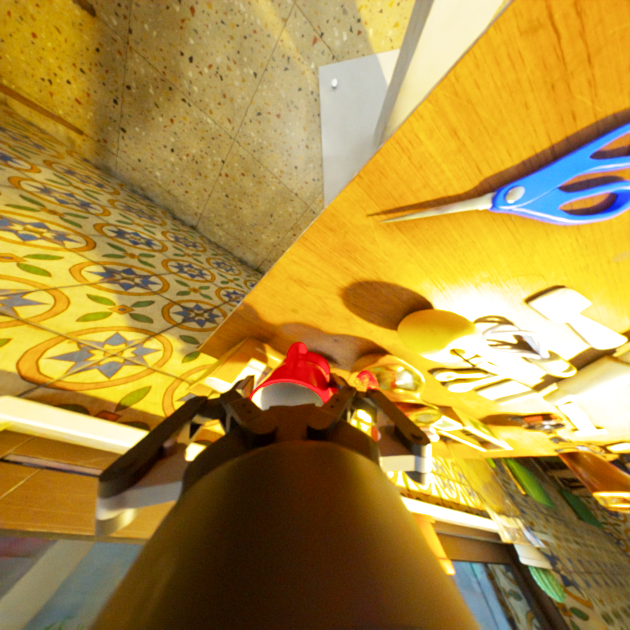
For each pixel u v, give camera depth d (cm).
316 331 25.8
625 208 12.5
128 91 55.1
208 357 37.3
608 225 13.8
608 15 8.5
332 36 44.8
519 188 12.1
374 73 47.2
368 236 16.3
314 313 23.5
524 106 10.5
